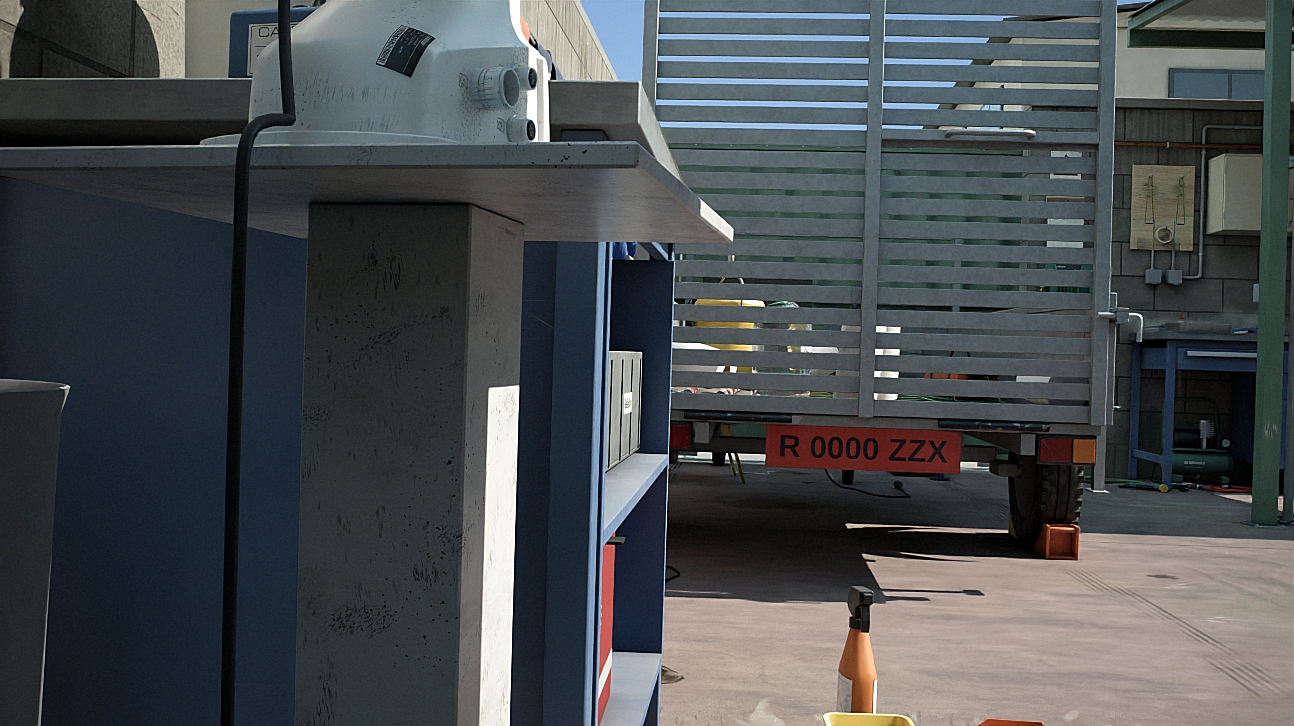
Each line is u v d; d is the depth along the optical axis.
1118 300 6.851
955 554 3.975
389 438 0.658
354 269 0.662
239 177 0.504
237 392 0.506
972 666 2.512
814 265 3.225
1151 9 6.412
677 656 2.528
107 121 1.070
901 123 3.203
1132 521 4.946
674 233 0.782
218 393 1.117
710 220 0.726
